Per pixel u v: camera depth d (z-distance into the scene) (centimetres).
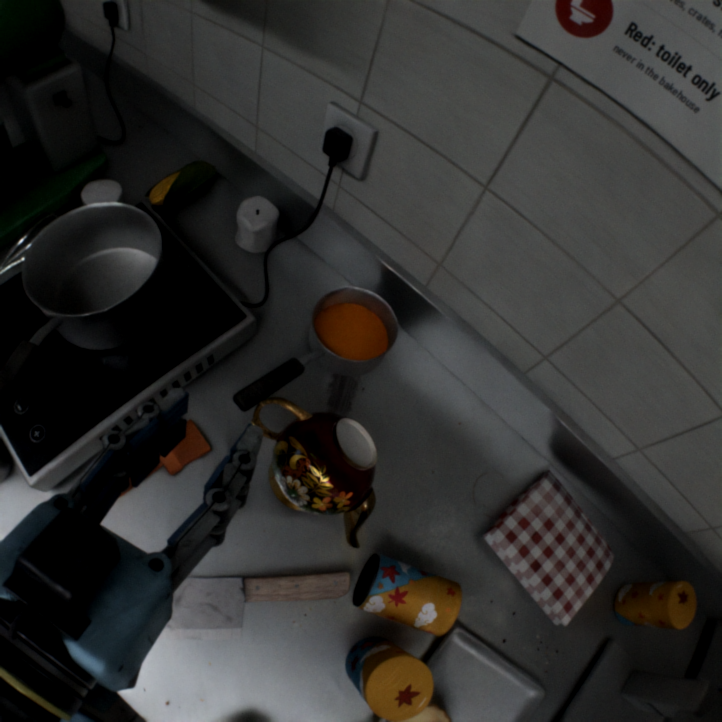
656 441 48.3
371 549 52.6
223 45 55.1
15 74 47.2
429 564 53.2
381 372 65.0
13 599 13.0
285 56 49.5
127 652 13.8
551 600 51.1
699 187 28.2
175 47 62.5
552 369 54.8
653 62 24.2
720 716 26.4
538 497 58.0
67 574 13.5
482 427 64.5
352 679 40.6
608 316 43.5
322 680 43.4
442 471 59.8
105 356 49.3
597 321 45.0
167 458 50.7
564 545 55.0
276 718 40.0
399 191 53.6
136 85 76.1
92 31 77.2
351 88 46.9
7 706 9.5
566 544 55.1
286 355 62.7
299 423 46.9
